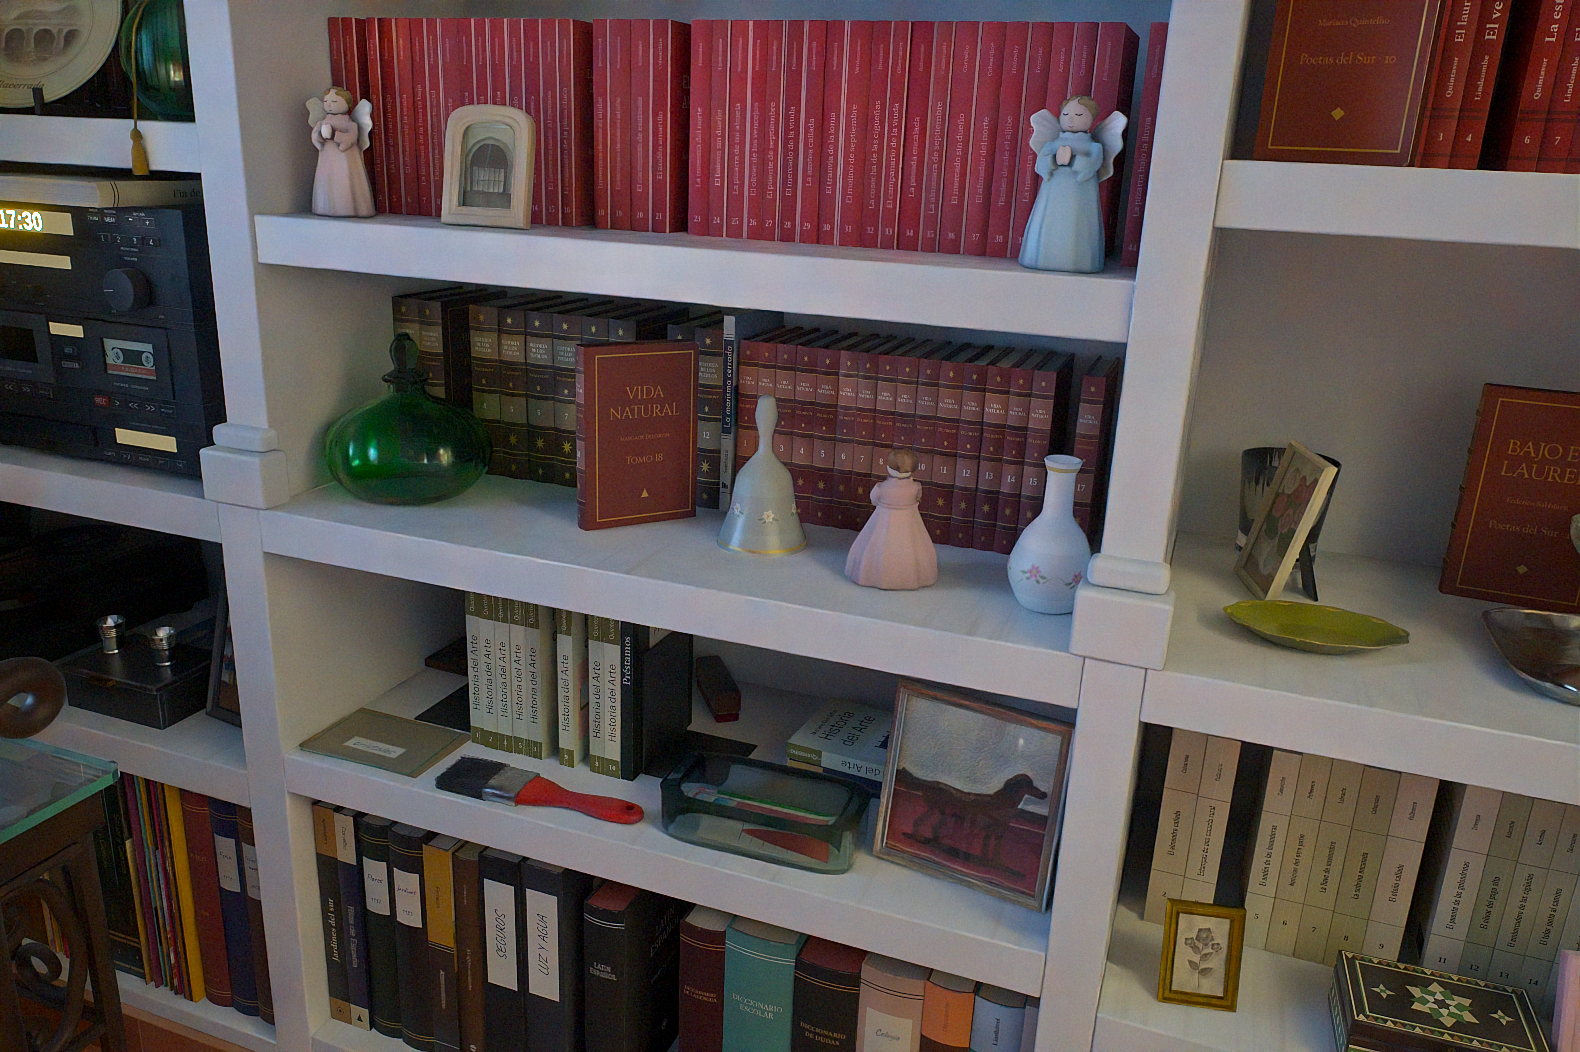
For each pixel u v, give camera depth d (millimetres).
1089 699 941
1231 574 1131
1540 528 1056
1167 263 854
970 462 1147
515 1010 1312
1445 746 854
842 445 1191
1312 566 1063
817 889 1093
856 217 1051
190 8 1095
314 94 1193
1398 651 968
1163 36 925
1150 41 931
